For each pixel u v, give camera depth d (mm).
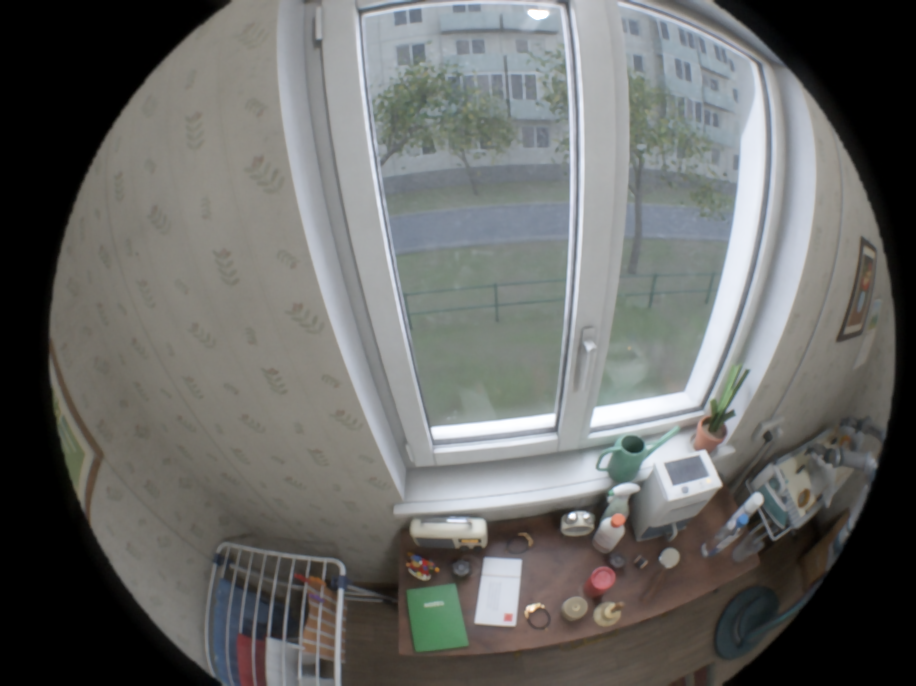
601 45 398
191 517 810
